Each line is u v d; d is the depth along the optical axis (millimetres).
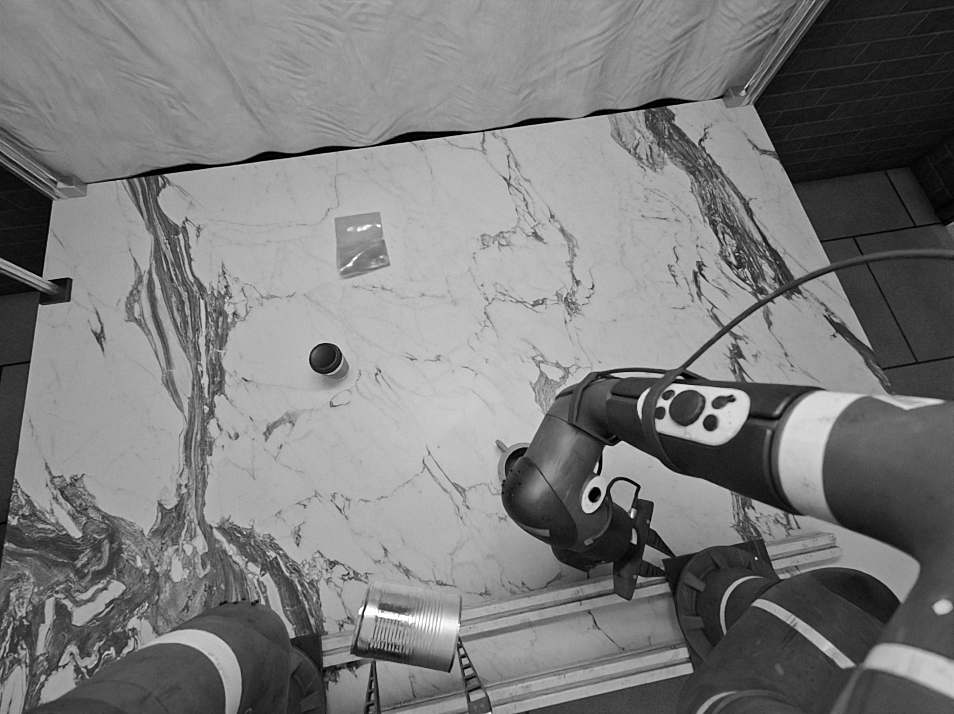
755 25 994
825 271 295
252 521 835
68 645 769
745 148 1129
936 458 206
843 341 966
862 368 947
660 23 957
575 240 1038
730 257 1029
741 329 972
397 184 1081
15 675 755
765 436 282
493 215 1057
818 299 997
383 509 844
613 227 1050
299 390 915
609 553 530
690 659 745
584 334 963
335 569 811
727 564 756
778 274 1016
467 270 1009
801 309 989
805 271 1019
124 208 1048
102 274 993
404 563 815
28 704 742
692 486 865
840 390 931
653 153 1121
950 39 1336
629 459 880
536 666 767
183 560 813
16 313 1708
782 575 818
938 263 1831
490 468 871
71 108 896
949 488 196
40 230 1430
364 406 907
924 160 1923
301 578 805
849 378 940
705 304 990
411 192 1074
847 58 1332
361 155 1107
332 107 1004
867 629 421
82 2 738
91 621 781
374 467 869
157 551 817
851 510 242
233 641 380
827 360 952
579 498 496
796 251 1036
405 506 847
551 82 1053
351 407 906
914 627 165
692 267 1019
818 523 847
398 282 997
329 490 854
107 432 883
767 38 1045
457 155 1111
